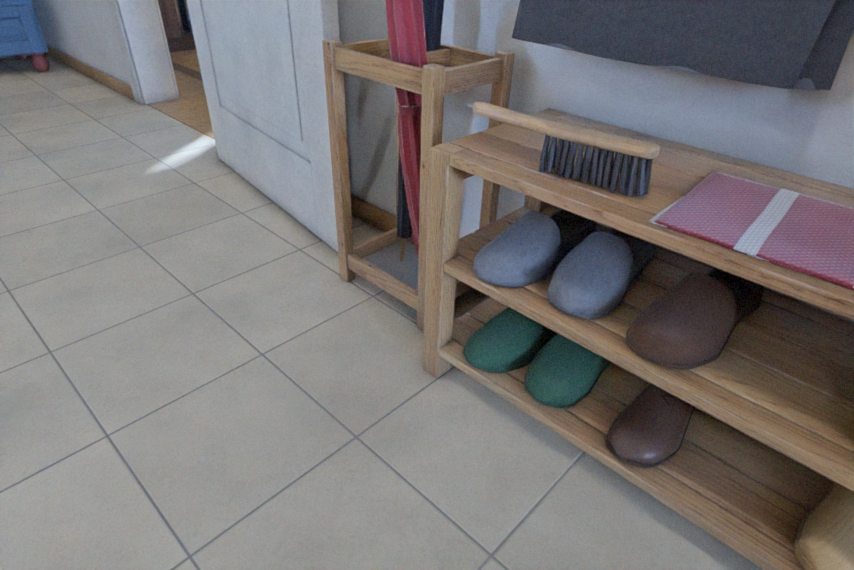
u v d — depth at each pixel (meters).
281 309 1.226
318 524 0.795
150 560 0.743
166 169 1.866
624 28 0.762
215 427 0.938
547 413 0.885
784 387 0.682
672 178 0.747
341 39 1.373
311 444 0.915
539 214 0.892
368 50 1.092
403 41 0.916
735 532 0.721
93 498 0.818
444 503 0.831
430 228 0.890
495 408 0.997
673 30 0.724
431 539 0.782
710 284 0.738
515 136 0.873
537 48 1.005
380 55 1.119
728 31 0.684
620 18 0.761
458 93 1.178
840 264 0.559
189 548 0.758
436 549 0.769
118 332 1.140
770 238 0.603
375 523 0.799
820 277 0.540
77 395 0.989
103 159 1.921
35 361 1.059
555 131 0.712
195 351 1.099
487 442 0.931
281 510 0.812
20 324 1.151
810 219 0.647
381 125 1.396
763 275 0.554
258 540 0.772
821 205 0.680
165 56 2.454
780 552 0.699
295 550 0.761
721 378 0.692
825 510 0.703
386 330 1.176
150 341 1.120
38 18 3.108
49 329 1.140
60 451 0.886
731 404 0.654
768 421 0.633
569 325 0.773
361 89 1.396
